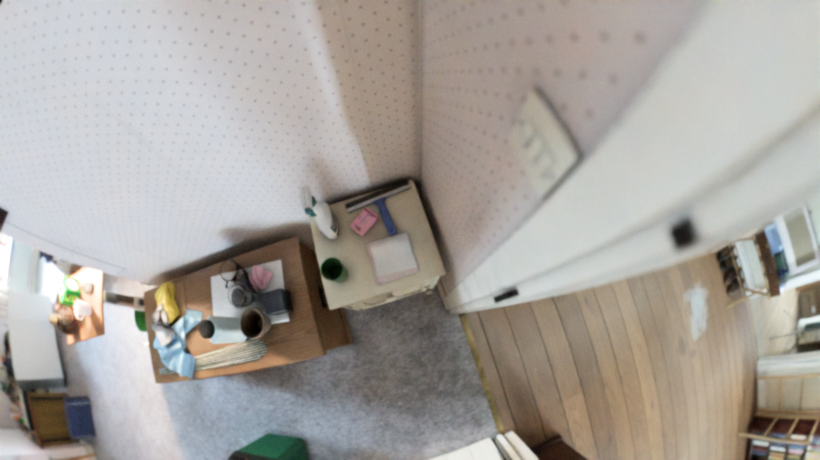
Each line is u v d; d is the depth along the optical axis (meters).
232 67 0.387
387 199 1.000
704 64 0.064
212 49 0.331
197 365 0.862
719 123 0.069
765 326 1.245
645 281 1.479
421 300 1.474
